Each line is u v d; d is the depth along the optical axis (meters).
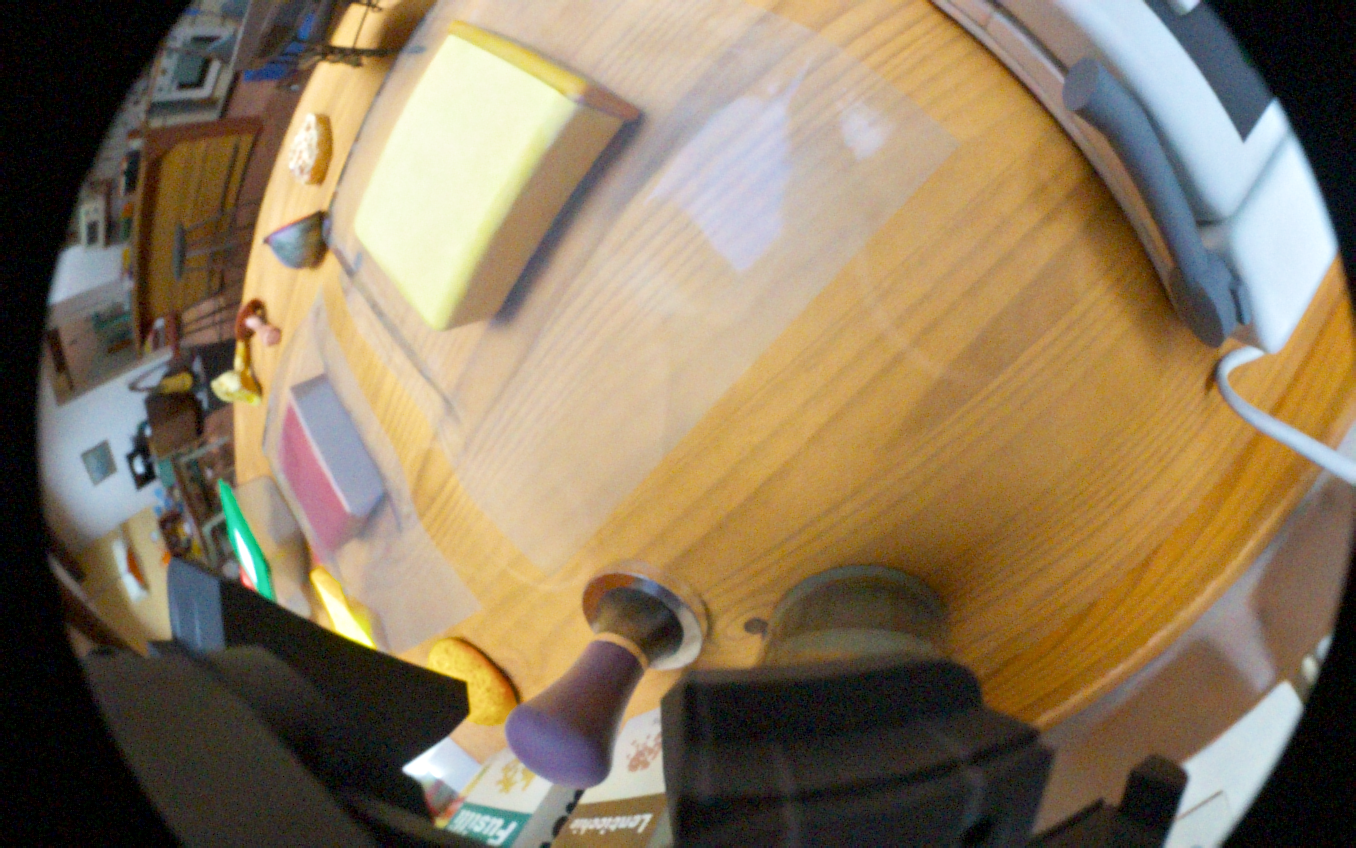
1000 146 0.110
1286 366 0.072
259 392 0.304
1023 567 0.153
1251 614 0.062
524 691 0.283
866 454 0.160
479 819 0.208
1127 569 0.136
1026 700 0.137
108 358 2.348
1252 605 0.063
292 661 0.051
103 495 1.674
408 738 0.075
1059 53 0.063
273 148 1.382
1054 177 0.106
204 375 1.368
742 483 0.178
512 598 0.245
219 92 1.262
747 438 0.171
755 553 0.186
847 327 0.148
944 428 0.148
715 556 0.192
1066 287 0.118
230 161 1.275
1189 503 0.116
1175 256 0.064
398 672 0.079
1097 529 0.137
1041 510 0.144
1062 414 0.131
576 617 0.233
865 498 0.165
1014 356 0.132
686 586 0.199
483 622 0.266
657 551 0.200
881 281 0.140
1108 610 0.132
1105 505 0.133
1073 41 0.053
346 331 0.225
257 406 0.315
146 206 0.829
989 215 0.120
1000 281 0.126
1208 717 0.056
